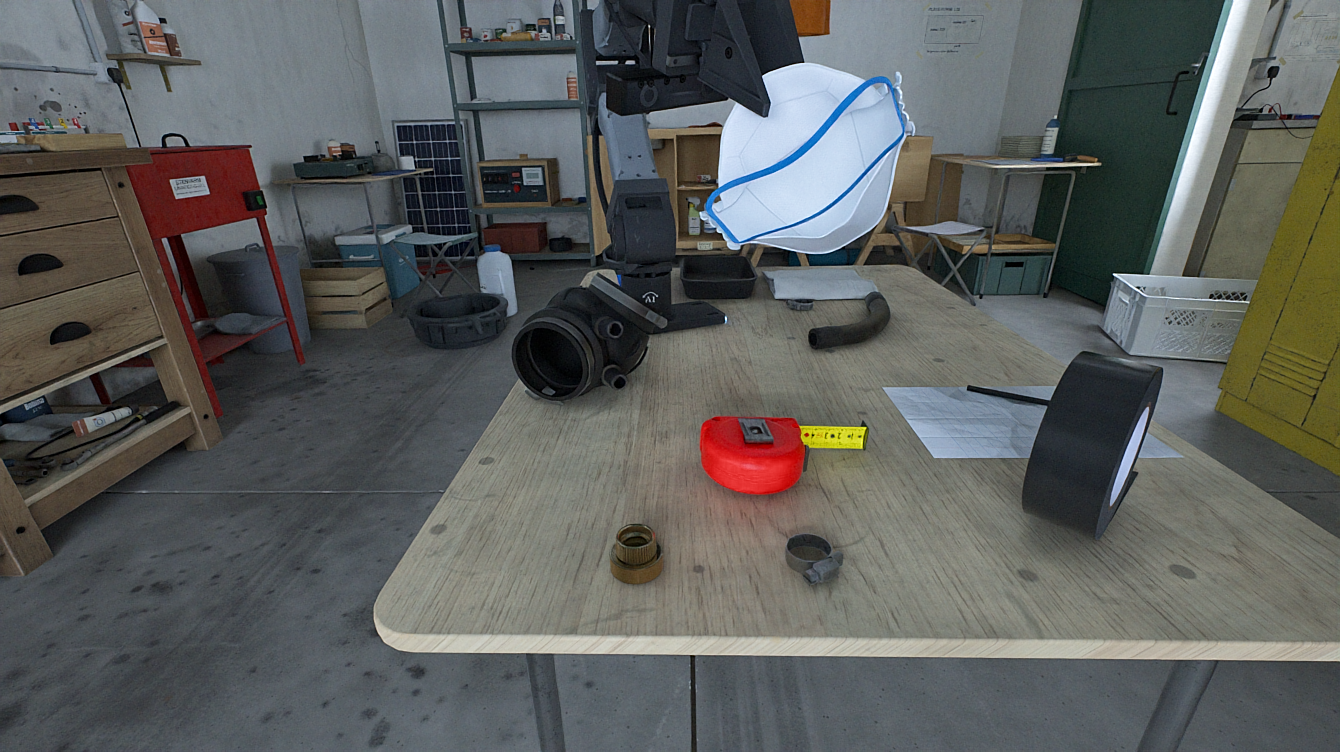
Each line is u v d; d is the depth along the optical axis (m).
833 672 1.080
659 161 4.214
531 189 4.040
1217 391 2.121
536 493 0.405
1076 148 3.277
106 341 1.563
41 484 1.431
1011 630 0.289
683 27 0.446
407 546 1.434
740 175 0.474
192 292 2.475
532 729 0.992
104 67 2.186
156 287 1.709
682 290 0.887
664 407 0.523
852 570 0.329
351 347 2.759
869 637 0.287
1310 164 1.662
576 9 3.582
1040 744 0.949
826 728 0.981
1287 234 1.727
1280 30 2.831
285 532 1.495
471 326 2.602
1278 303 1.755
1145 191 2.787
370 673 1.101
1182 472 0.411
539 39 3.712
